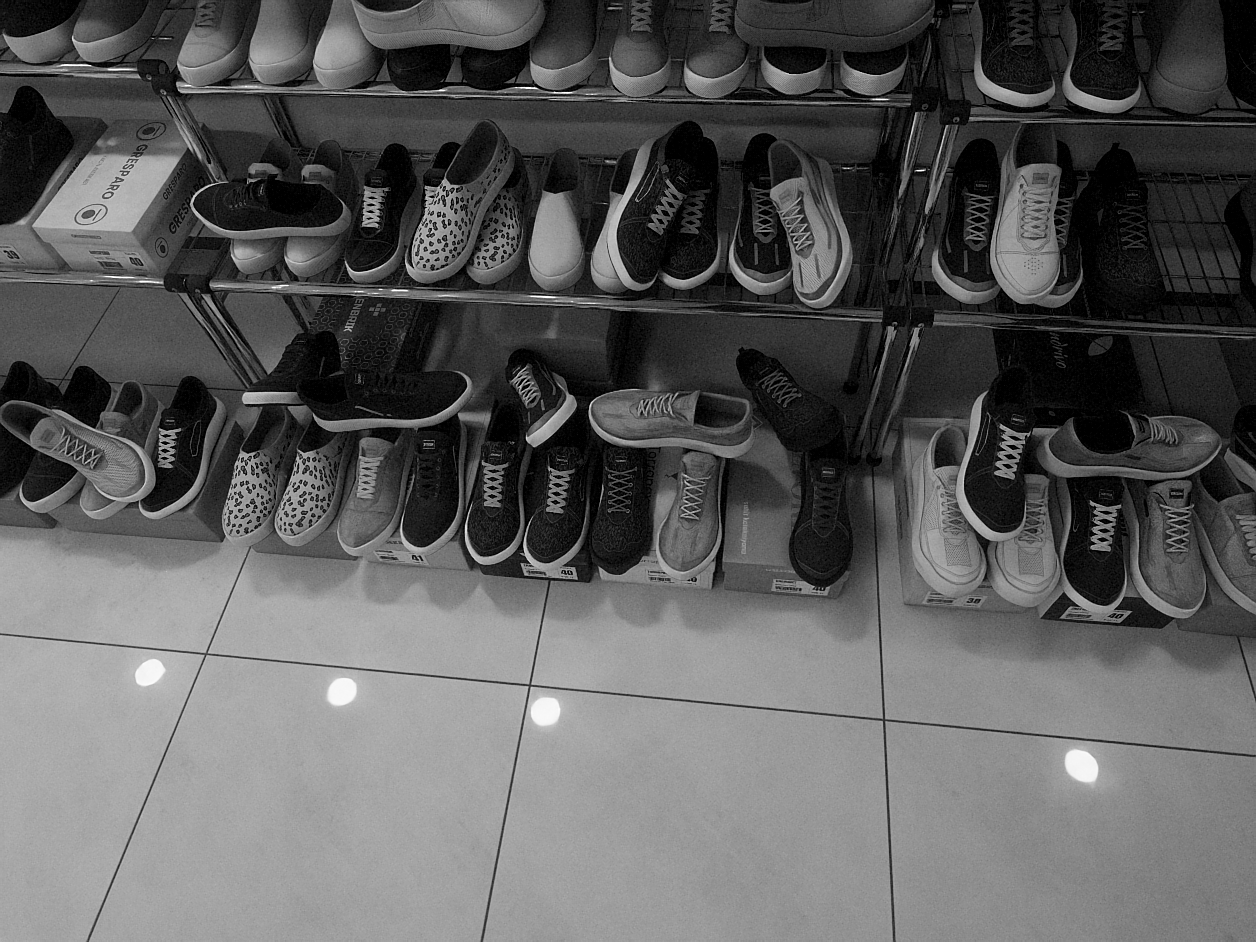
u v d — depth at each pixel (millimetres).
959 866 1266
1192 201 1611
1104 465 1334
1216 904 1221
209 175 1531
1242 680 1396
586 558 1473
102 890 1313
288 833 1344
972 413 1395
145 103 1762
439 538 1446
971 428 1377
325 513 1489
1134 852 1264
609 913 1257
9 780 1416
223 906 1291
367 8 1174
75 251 1467
